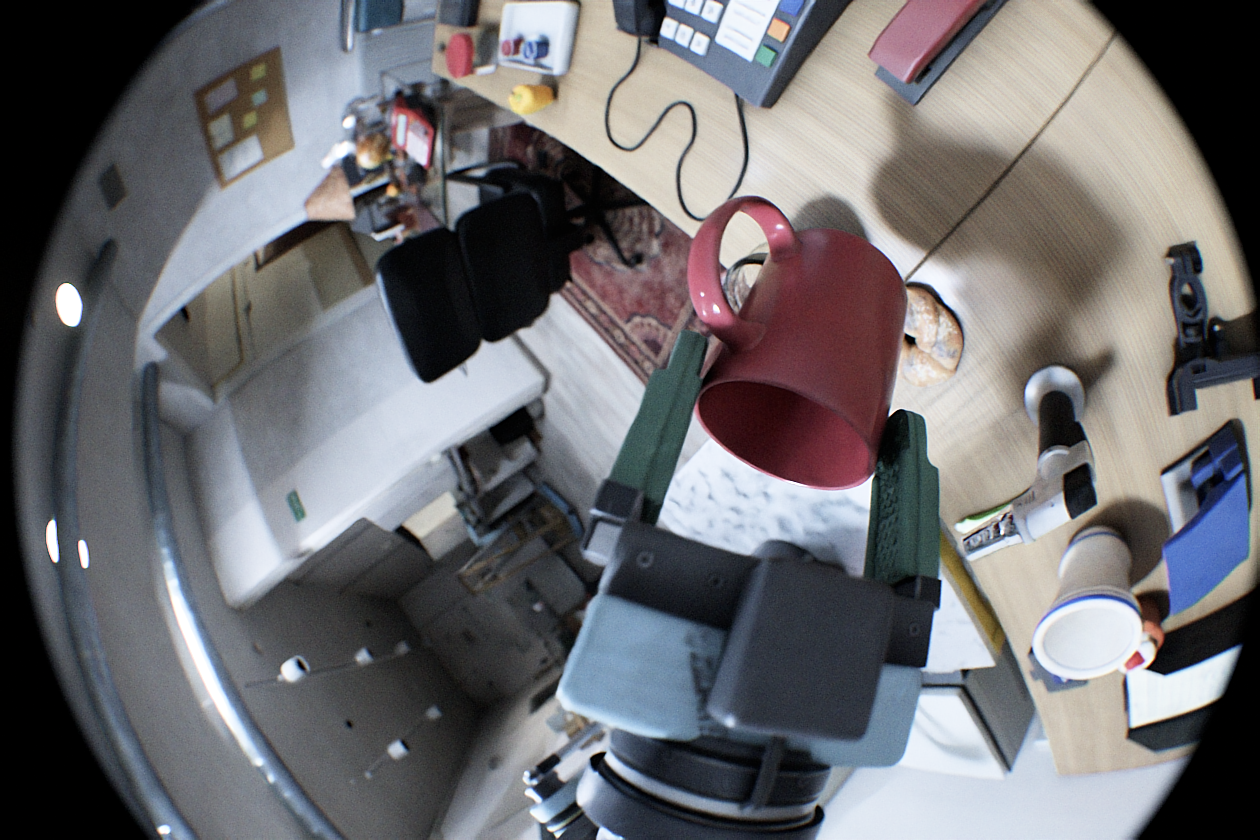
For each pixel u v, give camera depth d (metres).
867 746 0.070
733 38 0.197
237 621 1.736
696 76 0.271
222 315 2.488
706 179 0.351
